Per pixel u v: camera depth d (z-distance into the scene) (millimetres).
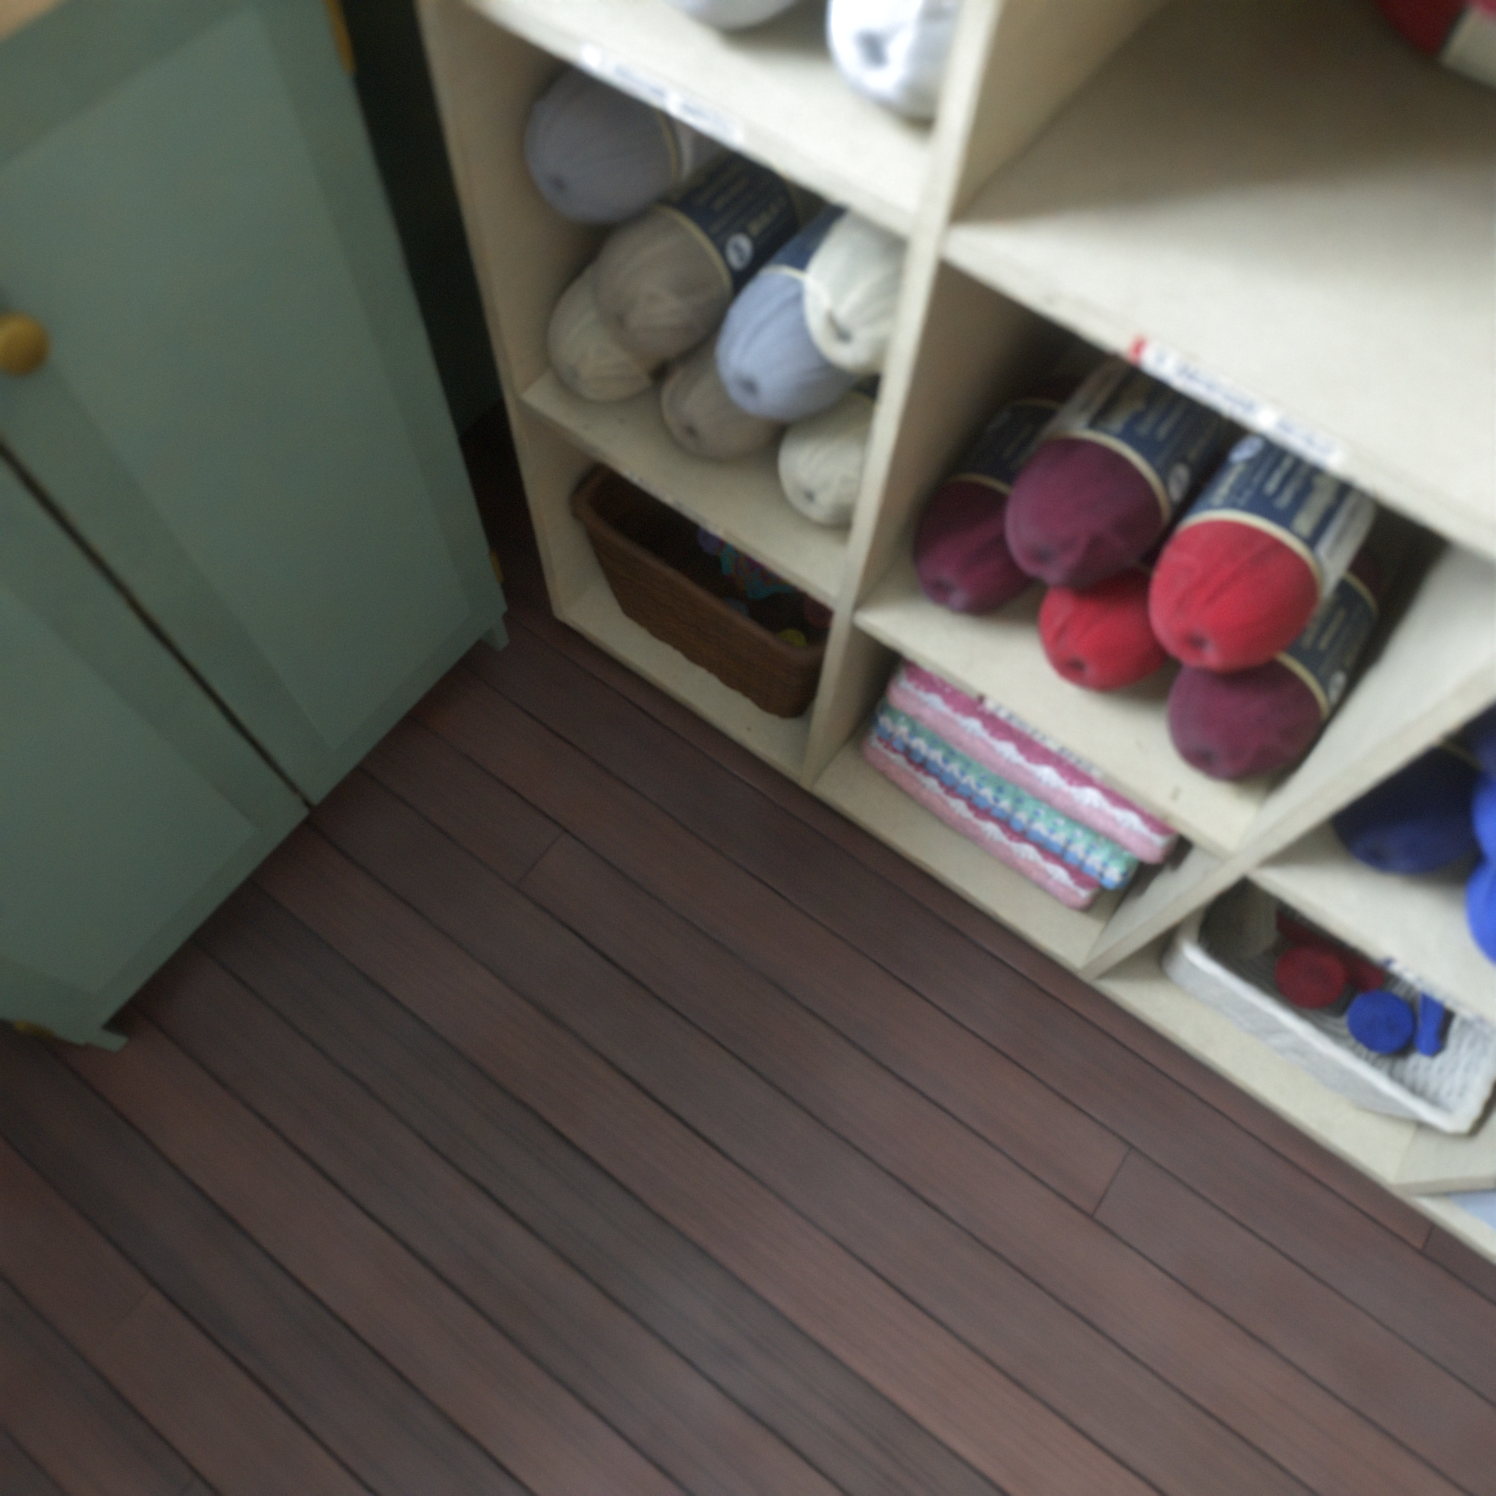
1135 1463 993
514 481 1416
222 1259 1036
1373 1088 945
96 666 768
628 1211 1067
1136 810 901
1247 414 496
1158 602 690
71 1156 1068
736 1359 1018
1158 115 563
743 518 869
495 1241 1052
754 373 732
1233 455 716
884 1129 1106
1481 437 482
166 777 898
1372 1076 922
